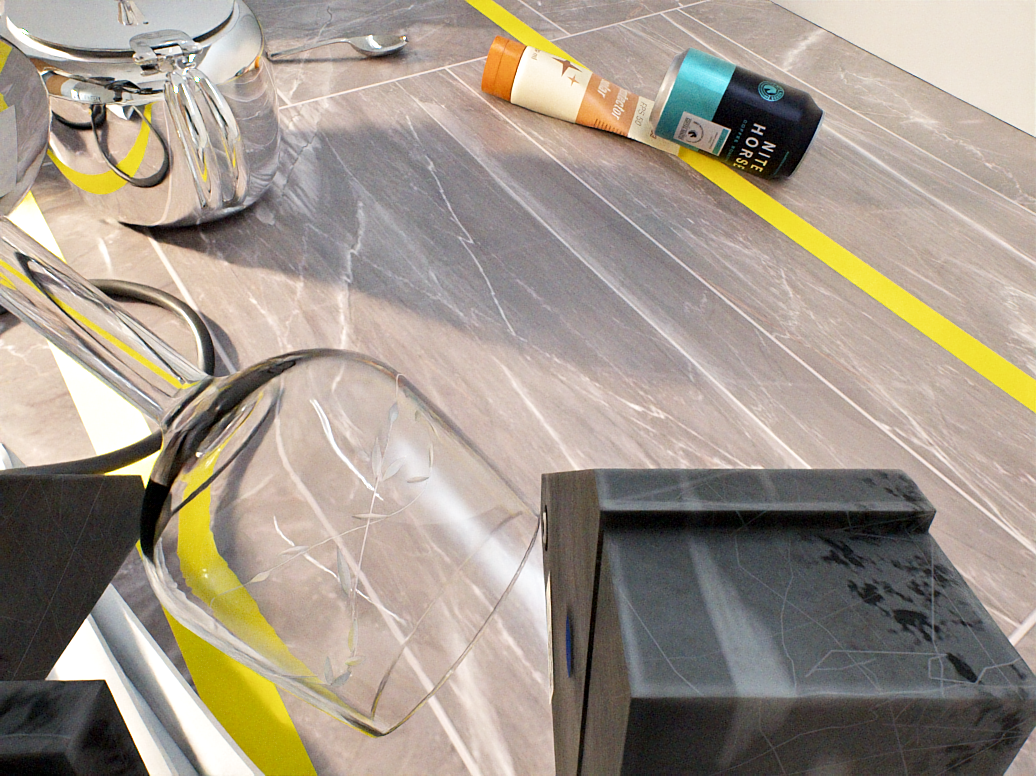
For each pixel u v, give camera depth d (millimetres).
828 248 447
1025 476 344
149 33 331
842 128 545
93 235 395
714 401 358
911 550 52
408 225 425
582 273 412
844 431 352
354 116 496
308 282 387
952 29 575
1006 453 353
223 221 413
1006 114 569
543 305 391
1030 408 373
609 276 412
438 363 357
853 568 50
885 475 56
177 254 391
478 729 250
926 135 549
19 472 256
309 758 240
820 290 420
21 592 109
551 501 111
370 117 497
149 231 401
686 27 637
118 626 236
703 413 352
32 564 111
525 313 386
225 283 380
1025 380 386
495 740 249
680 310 399
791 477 56
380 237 416
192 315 353
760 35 639
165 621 265
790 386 369
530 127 508
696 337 386
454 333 372
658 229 445
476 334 373
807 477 56
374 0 616
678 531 53
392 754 243
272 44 550
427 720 251
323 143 472
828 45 638
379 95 517
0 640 105
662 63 589
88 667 214
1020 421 367
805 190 487
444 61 558
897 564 51
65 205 409
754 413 355
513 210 444
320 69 533
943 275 439
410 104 513
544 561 133
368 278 393
